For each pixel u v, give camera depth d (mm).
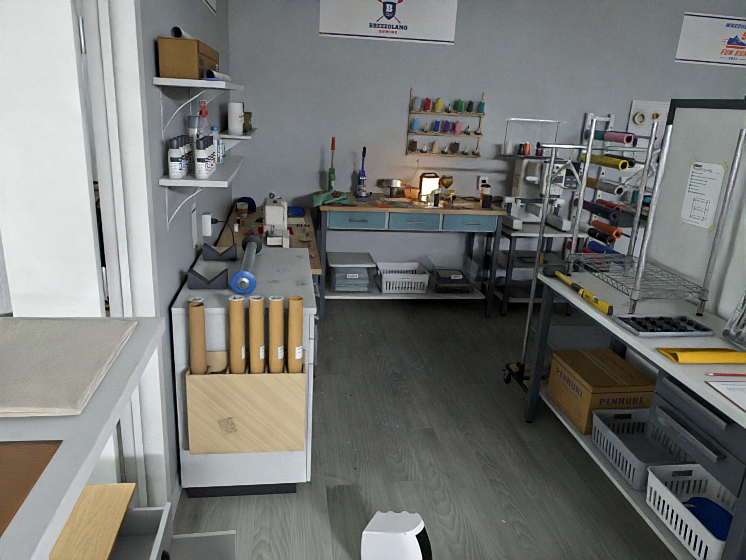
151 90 1917
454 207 4476
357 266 4574
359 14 4515
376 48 4613
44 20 1587
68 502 479
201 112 2346
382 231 5092
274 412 2255
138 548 1555
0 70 1614
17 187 1714
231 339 2163
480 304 5045
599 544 2317
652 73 4995
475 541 2296
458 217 4415
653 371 2901
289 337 2198
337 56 4590
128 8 1650
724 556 1743
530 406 3141
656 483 2190
